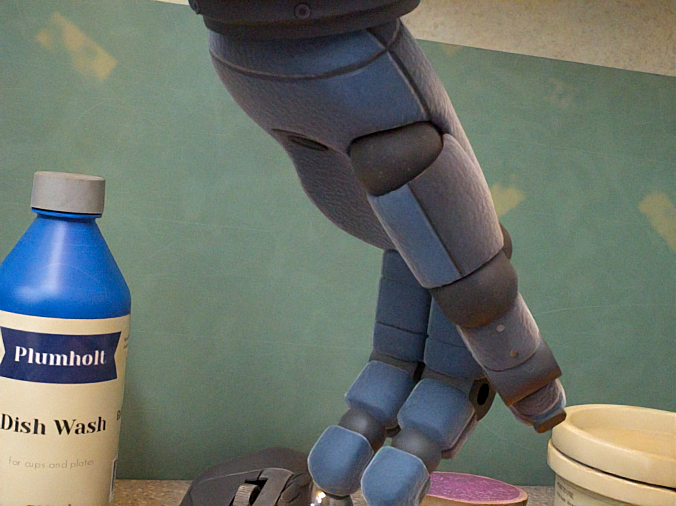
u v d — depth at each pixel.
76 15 0.603
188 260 0.639
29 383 0.489
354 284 0.671
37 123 0.605
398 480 0.284
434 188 0.255
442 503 0.595
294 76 0.249
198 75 0.627
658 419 0.618
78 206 0.501
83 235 0.505
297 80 0.249
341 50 0.243
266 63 0.252
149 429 0.645
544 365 0.278
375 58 0.244
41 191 0.502
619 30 0.700
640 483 0.520
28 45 0.598
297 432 0.672
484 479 0.641
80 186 0.501
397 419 0.302
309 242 0.659
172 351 0.643
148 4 0.614
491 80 0.679
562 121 0.697
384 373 0.311
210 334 0.649
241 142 0.639
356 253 0.668
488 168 0.686
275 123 0.271
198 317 0.645
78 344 0.492
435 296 0.269
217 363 0.652
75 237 0.502
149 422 0.645
